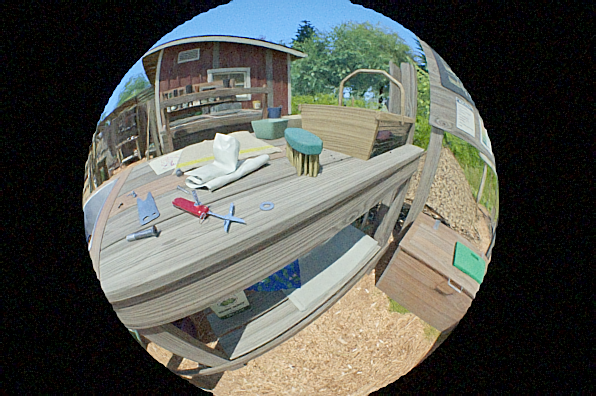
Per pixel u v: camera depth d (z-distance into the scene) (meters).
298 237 0.262
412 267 0.696
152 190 0.290
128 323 0.103
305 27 15.369
